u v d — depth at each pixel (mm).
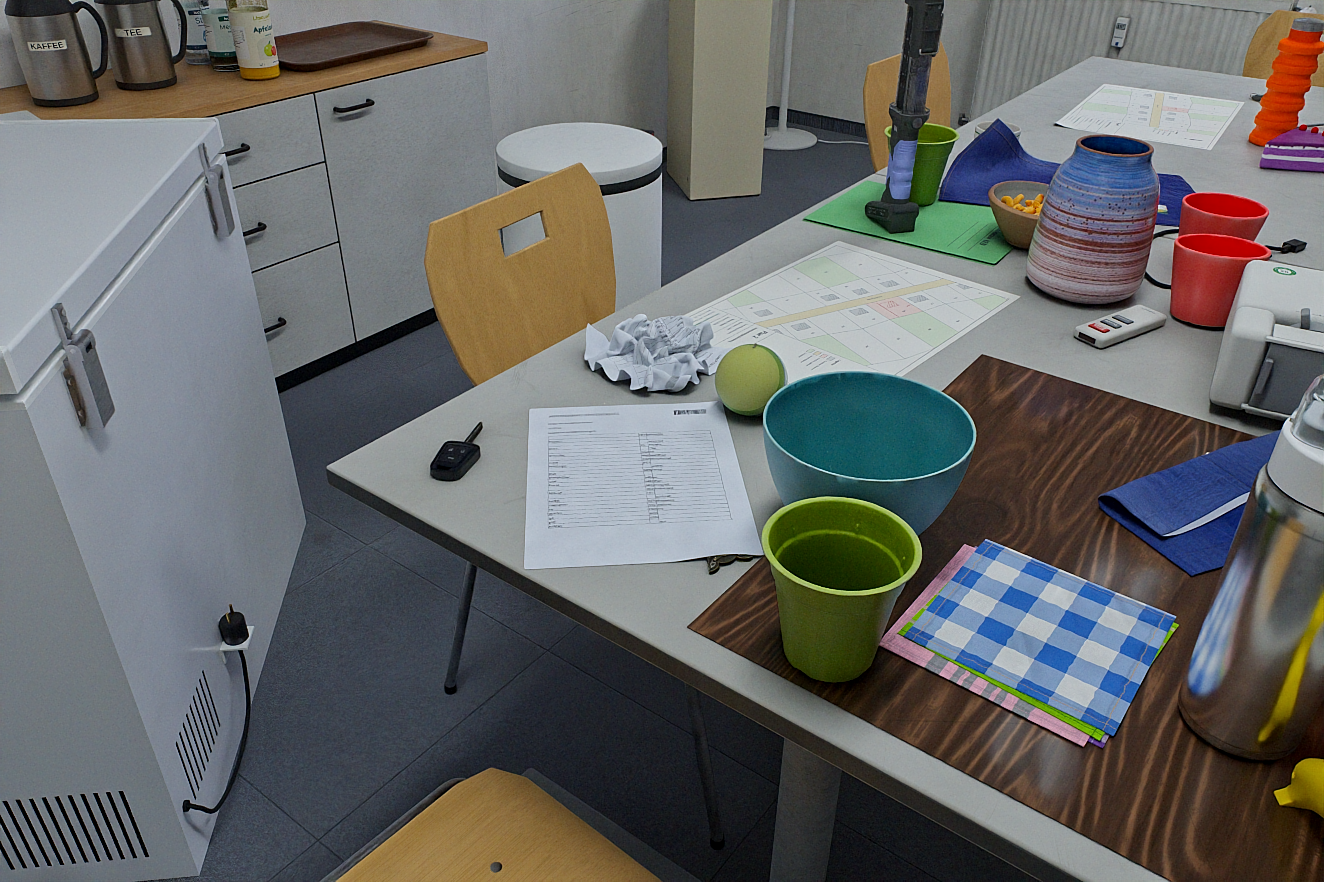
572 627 1929
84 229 1318
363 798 1603
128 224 1353
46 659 1250
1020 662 819
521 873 985
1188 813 707
